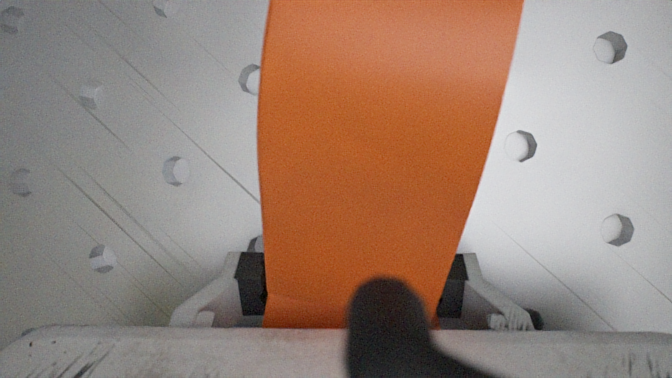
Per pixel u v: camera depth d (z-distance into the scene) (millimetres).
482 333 164
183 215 245
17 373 154
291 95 133
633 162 223
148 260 248
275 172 147
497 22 122
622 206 224
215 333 165
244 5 239
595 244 226
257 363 155
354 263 169
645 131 223
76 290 252
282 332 166
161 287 247
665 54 221
